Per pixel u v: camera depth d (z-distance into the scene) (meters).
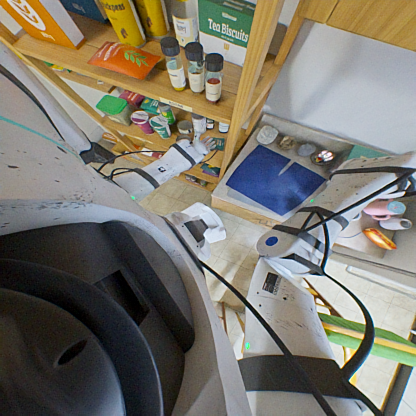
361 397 0.085
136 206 0.106
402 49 0.323
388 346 0.583
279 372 0.105
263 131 0.617
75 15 0.427
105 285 0.068
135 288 0.072
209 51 0.397
